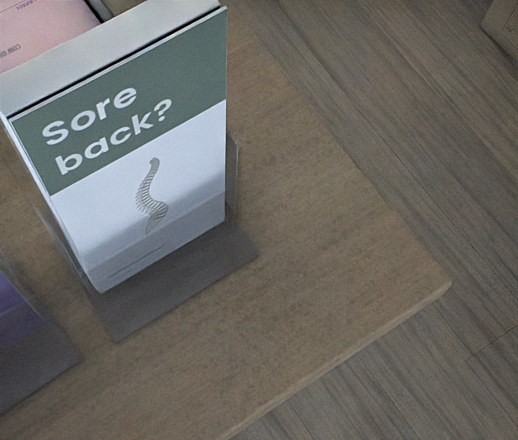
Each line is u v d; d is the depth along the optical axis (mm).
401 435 1515
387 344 1582
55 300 470
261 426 1515
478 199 1708
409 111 1786
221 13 291
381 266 484
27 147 289
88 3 862
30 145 289
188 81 317
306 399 1536
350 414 1528
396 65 1831
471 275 1642
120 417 445
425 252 488
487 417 1533
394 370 1562
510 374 1566
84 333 463
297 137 516
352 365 1564
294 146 514
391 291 478
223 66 324
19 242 484
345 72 1821
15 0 851
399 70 1826
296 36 1855
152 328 465
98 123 304
